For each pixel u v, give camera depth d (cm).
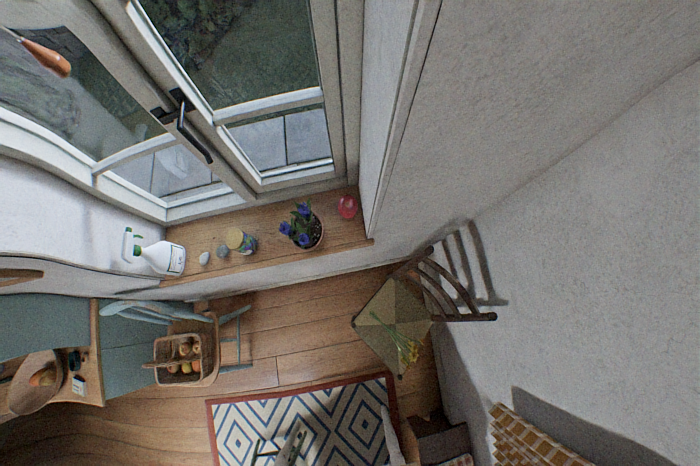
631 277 34.5
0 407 74.1
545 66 22.1
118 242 63.0
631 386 33.3
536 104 28.5
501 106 28.1
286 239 86.4
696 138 21.3
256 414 156.0
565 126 34.9
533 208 60.8
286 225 67.2
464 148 37.1
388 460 150.1
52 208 37.9
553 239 55.0
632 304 34.3
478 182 53.5
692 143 21.6
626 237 35.2
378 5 25.0
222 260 84.6
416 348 117.6
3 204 29.6
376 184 46.8
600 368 42.2
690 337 23.6
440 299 144.6
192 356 122.2
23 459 136.7
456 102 26.3
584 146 42.4
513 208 69.2
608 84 24.7
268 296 174.3
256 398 158.4
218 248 83.0
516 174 53.0
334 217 88.2
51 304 62.4
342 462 149.8
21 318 52.9
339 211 82.9
